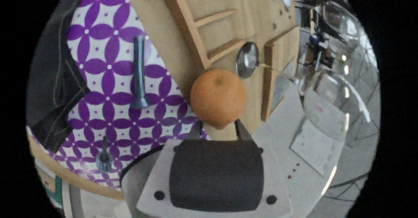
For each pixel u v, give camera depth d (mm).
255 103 293
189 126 183
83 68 60
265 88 278
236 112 115
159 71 113
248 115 302
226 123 123
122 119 111
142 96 100
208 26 111
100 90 82
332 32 1368
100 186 125
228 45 132
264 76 254
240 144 58
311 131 1285
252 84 237
